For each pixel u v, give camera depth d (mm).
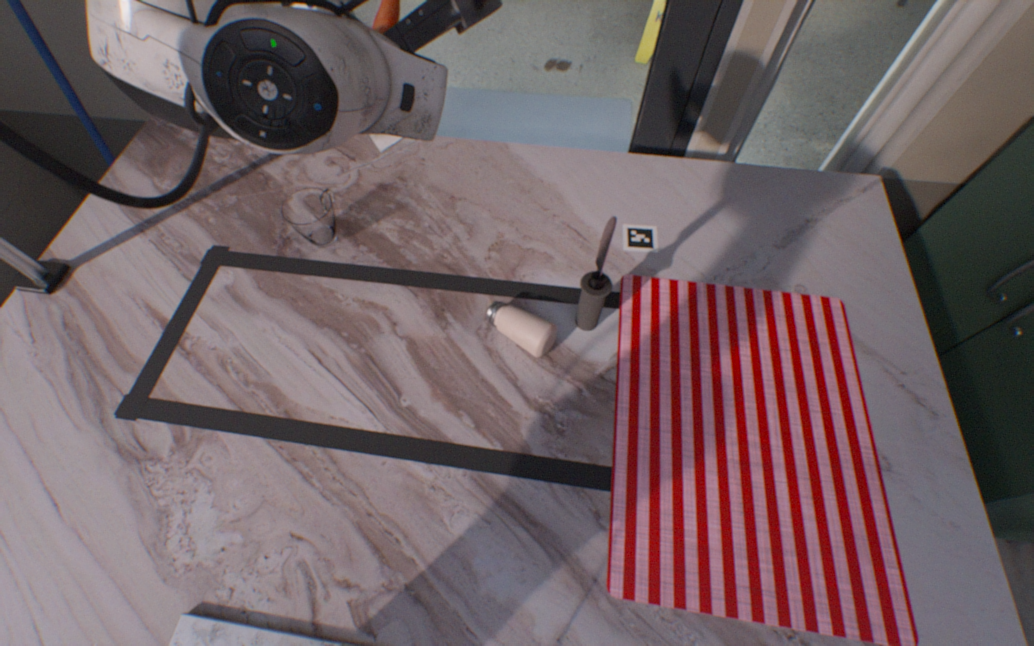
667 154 1306
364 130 416
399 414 701
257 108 280
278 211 901
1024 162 957
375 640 565
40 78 1364
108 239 875
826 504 628
